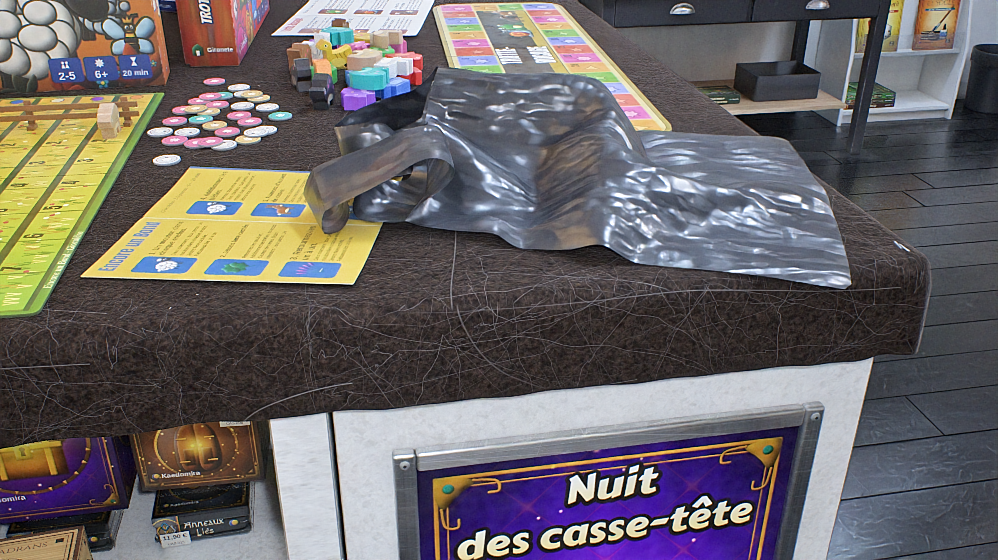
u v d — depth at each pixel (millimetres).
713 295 584
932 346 2672
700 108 904
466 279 581
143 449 877
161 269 587
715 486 689
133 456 915
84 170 741
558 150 703
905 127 4457
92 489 861
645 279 582
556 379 590
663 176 641
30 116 826
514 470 645
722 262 597
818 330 610
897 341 629
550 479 655
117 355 524
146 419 547
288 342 541
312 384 556
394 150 627
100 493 864
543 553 688
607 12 3592
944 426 2332
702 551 720
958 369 2565
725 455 677
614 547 699
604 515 682
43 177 727
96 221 657
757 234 635
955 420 2355
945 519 2029
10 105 896
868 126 4467
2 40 912
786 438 680
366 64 961
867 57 3914
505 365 577
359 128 703
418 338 556
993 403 2422
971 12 4364
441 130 653
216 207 678
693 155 770
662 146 787
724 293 585
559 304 566
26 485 845
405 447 623
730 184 676
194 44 1022
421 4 1346
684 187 641
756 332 602
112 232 641
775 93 4197
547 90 729
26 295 555
